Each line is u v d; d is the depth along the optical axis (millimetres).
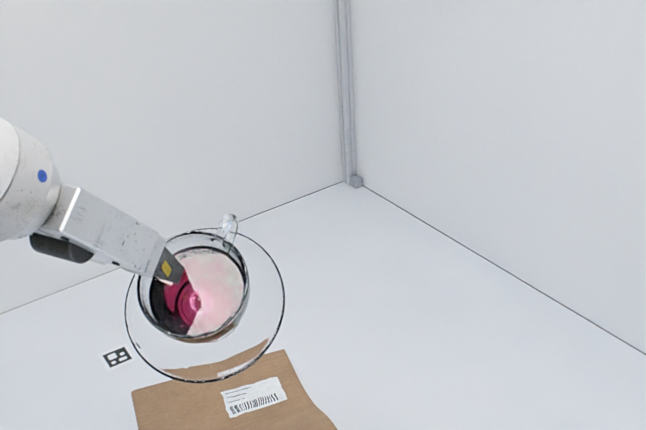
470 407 992
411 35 1233
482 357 1069
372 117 1395
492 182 1193
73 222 524
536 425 960
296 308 1184
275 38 1303
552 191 1097
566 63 1003
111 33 1140
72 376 1081
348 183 1498
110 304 1217
